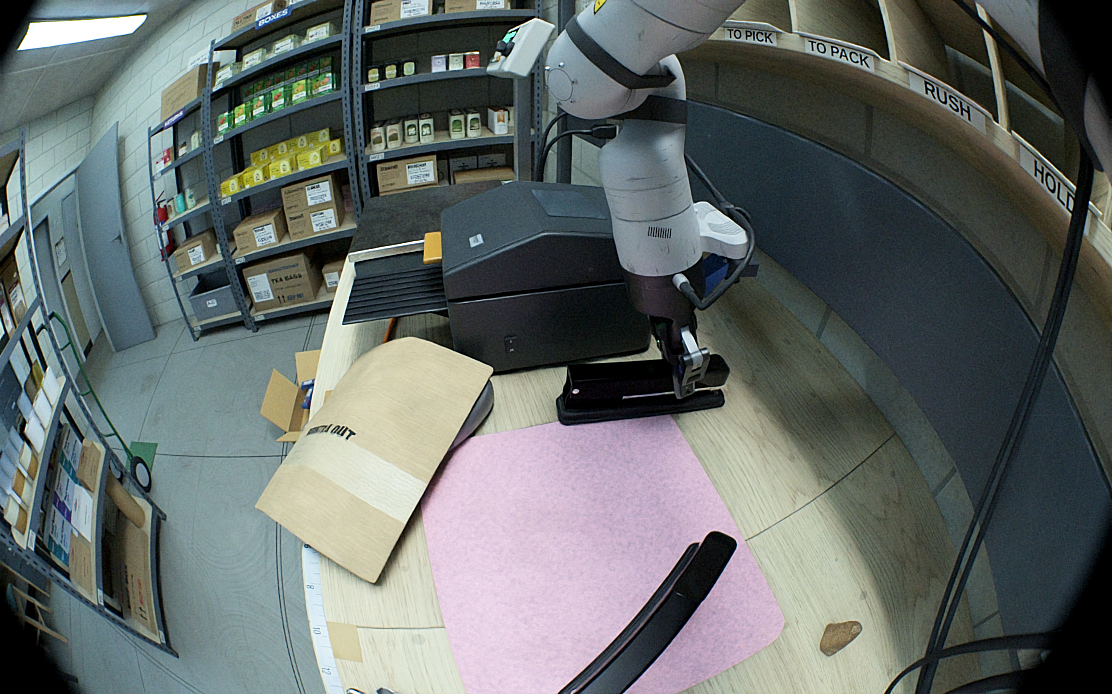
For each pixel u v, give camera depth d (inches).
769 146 12.96
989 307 4.07
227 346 75.49
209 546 34.53
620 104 9.56
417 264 27.37
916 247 7.19
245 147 68.51
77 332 52.63
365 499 12.13
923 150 10.15
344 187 79.68
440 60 60.68
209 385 64.27
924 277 7.06
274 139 70.99
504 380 19.94
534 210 18.35
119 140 37.37
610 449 16.41
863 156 15.42
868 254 9.48
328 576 10.80
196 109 53.14
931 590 5.11
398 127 67.24
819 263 12.00
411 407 15.54
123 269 58.17
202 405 59.24
